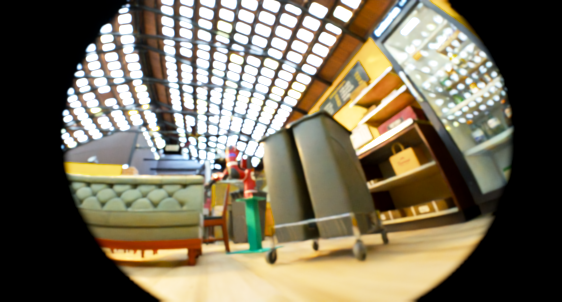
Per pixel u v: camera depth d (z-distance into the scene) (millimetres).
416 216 1343
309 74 3397
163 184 1850
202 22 3122
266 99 4287
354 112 2920
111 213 1055
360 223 869
